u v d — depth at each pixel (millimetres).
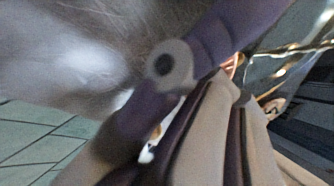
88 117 161
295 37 250
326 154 3186
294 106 2888
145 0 128
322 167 3261
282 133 3664
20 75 118
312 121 3106
